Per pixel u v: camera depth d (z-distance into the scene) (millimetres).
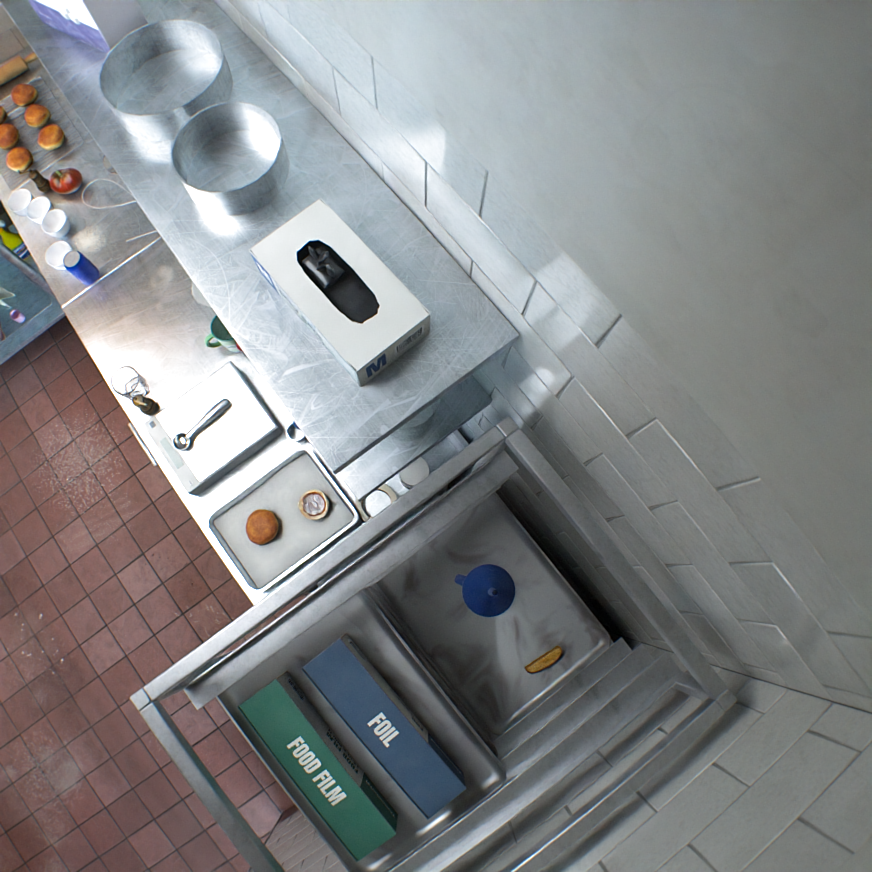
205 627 2401
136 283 1766
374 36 604
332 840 965
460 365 810
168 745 751
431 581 1308
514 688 1257
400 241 851
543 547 1653
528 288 709
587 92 408
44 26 952
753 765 679
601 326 620
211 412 1579
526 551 1324
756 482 546
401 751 936
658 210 430
